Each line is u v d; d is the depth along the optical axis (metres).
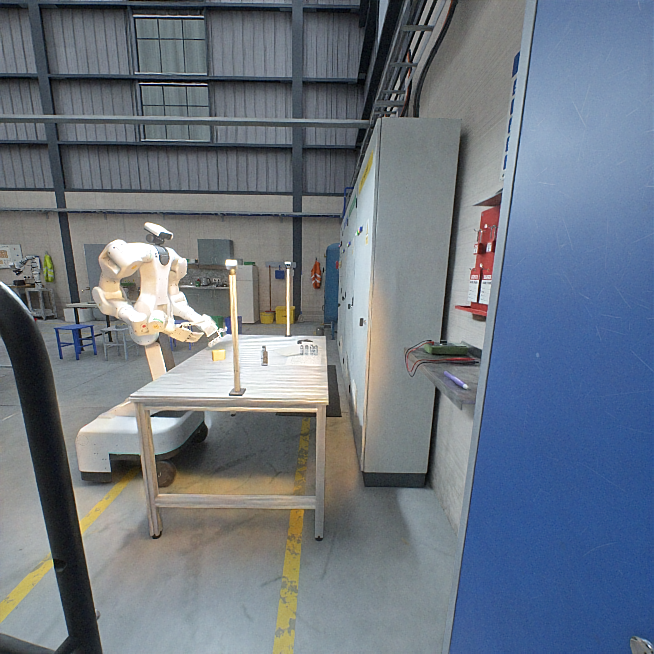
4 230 7.321
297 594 1.138
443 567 1.255
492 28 1.171
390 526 1.457
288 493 1.665
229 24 6.619
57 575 0.342
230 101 6.927
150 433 1.283
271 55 6.740
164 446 1.637
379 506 1.583
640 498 0.199
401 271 1.480
